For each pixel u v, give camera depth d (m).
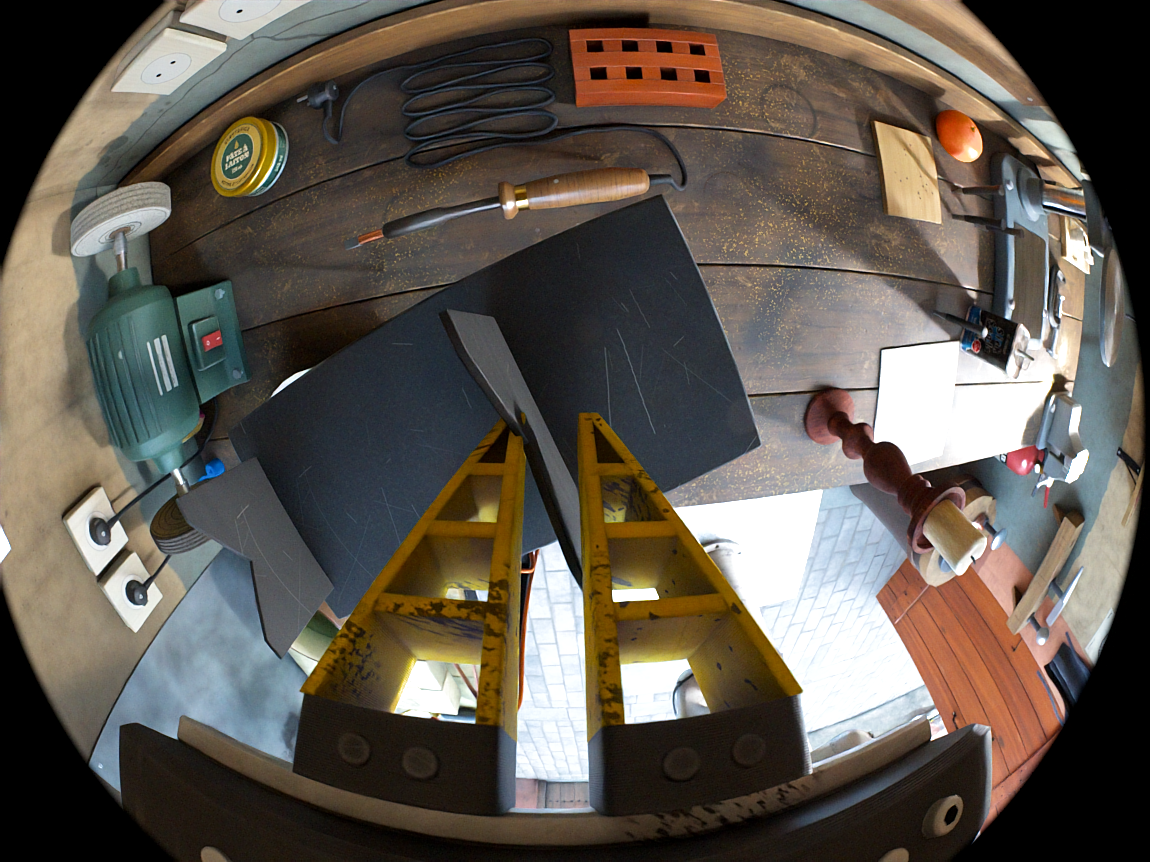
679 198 0.370
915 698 2.490
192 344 0.365
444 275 0.409
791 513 0.712
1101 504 0.365
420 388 0.128
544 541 0.141
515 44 0.300
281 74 0.244
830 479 0.502
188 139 0.267
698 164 0.353
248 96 0.254
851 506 1.560
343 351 0.124
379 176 0.362
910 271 0.376
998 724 0.630
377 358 0.125
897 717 2.406
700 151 0.347
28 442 0.167
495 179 0.367
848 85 0.285
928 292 0.384
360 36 0.235
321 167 0.353
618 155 0.354
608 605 0.055
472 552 0.068
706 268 0.400
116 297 0.244
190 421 0.353
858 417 0.463
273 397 0.127
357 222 0.383
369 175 0.361
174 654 0.368
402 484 0.135
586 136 0.346
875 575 1.761
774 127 0.326
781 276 0.397
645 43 0.265
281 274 0.403
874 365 0.432
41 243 0.142
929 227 0.347
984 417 0.452
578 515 0.111
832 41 0.235
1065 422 0.382
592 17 0.273
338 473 0.134
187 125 0.246
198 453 0.487
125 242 0.247
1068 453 0.365
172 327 0.320
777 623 1.883
